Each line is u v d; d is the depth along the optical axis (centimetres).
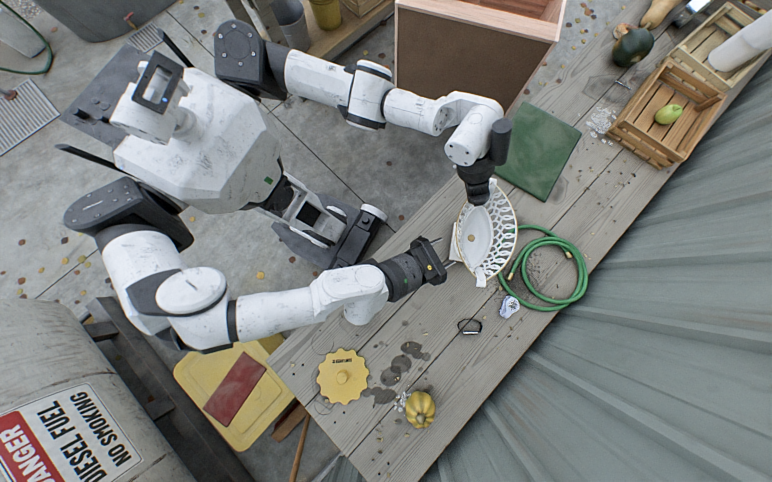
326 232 109.7
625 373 56.0
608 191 95.5
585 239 91.7
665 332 56.1
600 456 48.0
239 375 126.0
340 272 42.9
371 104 53.0
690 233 72.6
